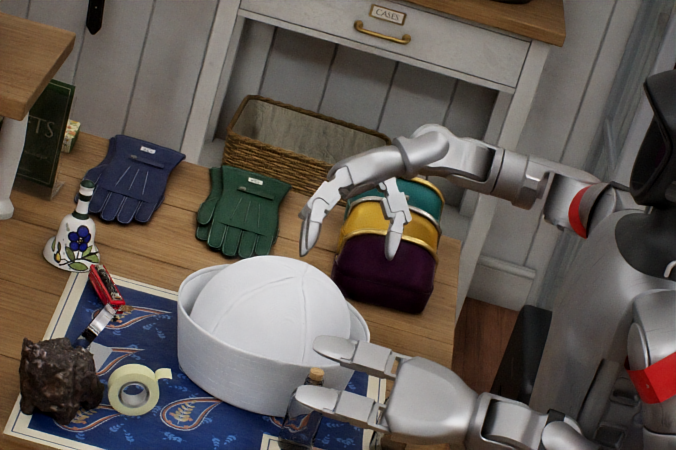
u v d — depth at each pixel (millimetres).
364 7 3538
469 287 4170
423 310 2306
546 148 4026
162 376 1898
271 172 3767
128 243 2267
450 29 3539
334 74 4003
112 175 2402
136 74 4052
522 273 4143
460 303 3782
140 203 2361
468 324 4057
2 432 1818
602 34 3903
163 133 4102
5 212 2231
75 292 2119
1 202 2229
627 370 1694
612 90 3408
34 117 2302
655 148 1804
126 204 2344
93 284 2127
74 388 1845
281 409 1981
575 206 2067
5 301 2056
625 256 1778
